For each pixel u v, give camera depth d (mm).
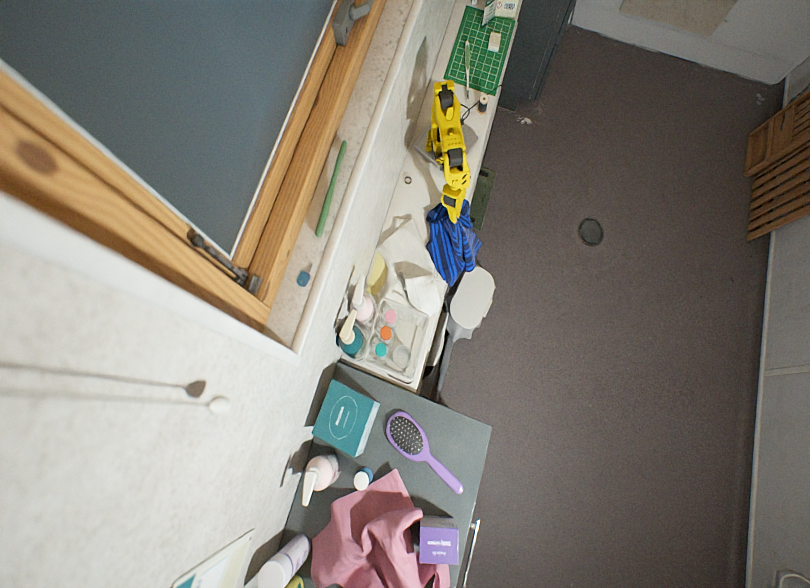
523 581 1601
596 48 2208
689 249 1935
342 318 953
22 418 247
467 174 905
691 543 1635
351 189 785
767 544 1507
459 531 913
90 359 282
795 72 2033
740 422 1743
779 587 1351
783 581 1419
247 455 601
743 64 2108
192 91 483
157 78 431
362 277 903
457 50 1259
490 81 1232
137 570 404
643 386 1783
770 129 1938
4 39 299
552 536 1640
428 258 1095
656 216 1977
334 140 813
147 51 412
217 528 563
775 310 1745
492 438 1730
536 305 1871
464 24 1283
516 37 1732
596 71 2172
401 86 924
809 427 1467
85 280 263
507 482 1688
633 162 2046
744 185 2012
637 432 1736
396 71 851
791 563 1408
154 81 428
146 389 346
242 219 663
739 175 2026
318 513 922
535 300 1876
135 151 427
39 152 287
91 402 293
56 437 273
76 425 286
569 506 1666
